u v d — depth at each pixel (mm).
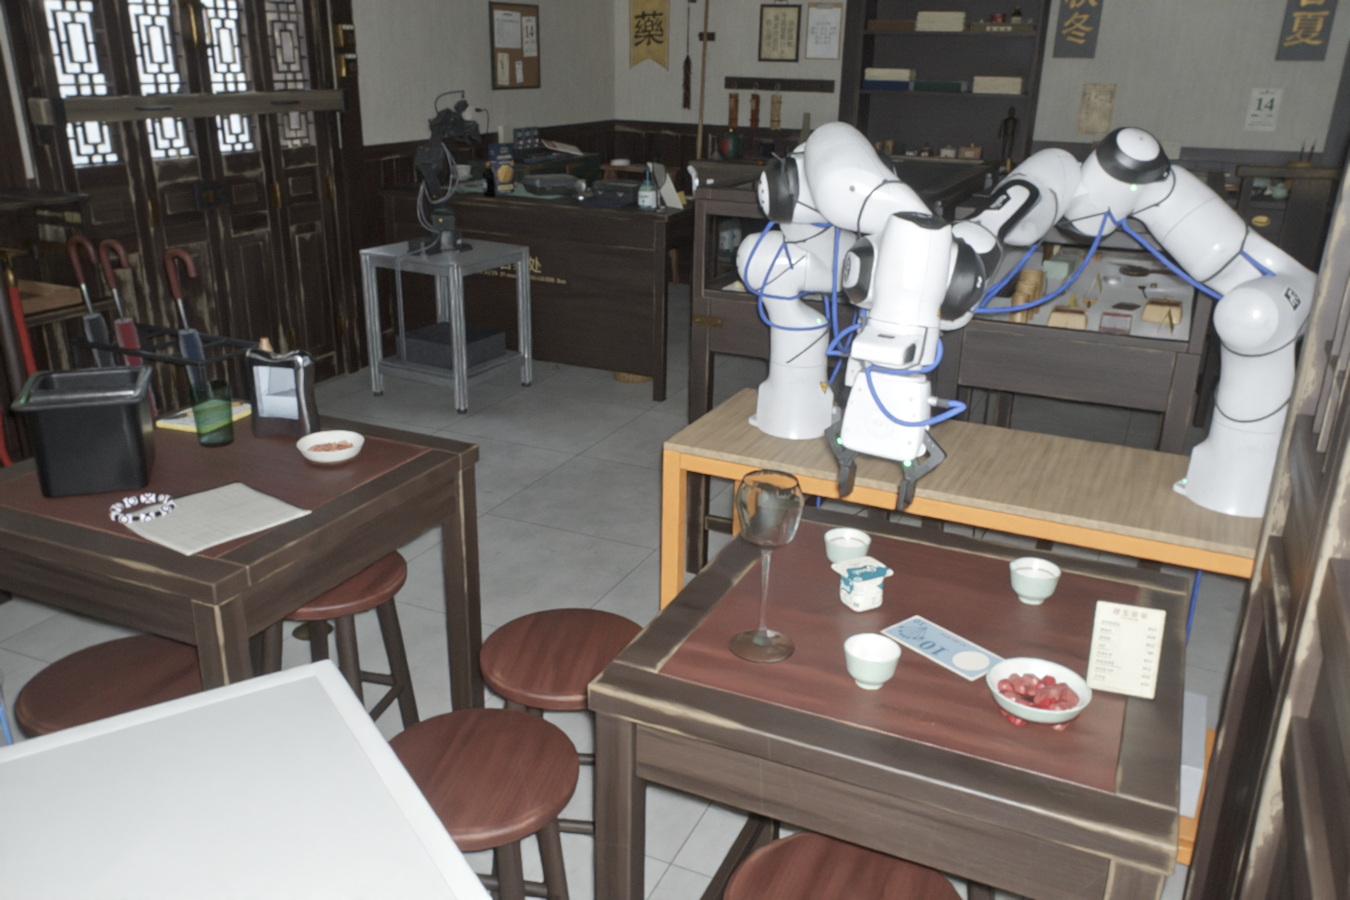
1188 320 2745
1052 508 1860
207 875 928
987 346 2624
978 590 1512
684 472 2155
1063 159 1823
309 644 2756
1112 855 1063
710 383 2974
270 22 4238
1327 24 5201
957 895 1363
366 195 4865
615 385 4880
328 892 912
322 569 1702
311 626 2283
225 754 1081
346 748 1093
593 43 6442
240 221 4237
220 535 1620
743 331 2869
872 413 1385
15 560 1671
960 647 1365
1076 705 1225
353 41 4576
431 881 925
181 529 1637
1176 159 5644
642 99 6709
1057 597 1498
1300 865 981
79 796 1021
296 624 2847
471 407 4543
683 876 2020
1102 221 1827
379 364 4607
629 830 1319
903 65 6007
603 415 4485
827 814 1208
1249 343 1725
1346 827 913
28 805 1009
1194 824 1965
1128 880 1071
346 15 4588
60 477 1726
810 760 1172
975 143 5978
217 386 4282
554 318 4763
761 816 1912
